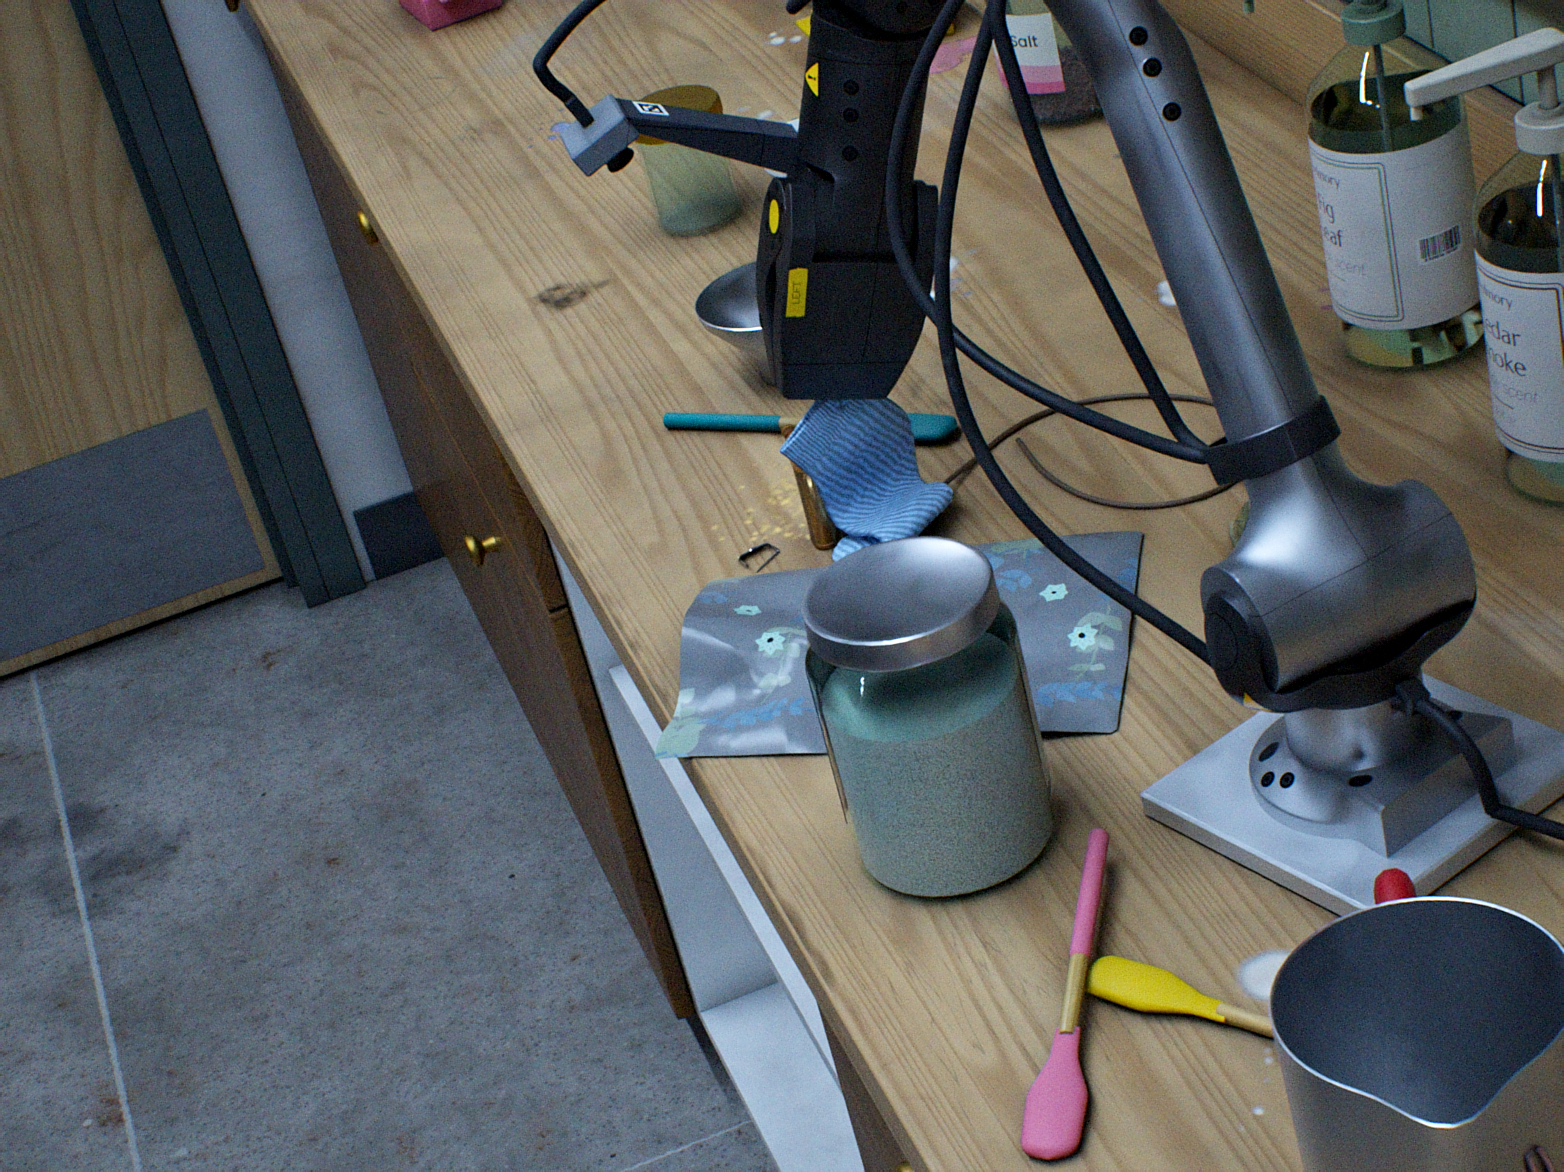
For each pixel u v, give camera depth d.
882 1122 1.617
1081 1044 1.328
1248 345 1.335
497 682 3.450
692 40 2.469
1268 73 2.134
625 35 2.513
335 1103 2.872
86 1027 3.064
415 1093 2.858
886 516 1.703
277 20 2.745
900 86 1.573
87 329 3.536
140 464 3.631
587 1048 2.857
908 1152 1.326
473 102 2.461
